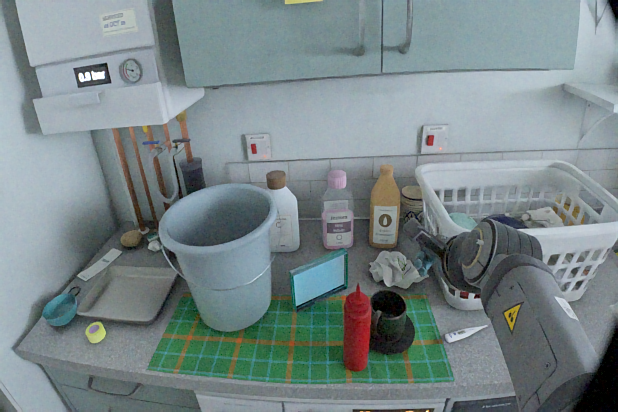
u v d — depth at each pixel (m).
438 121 1.011
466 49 0.630
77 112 0.787
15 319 0.792
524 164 0.890
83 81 0.783
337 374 0.659
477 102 0.972
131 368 0.702
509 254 0.273
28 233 0.866
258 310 0.780
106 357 0.730
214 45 0.684
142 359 0.724
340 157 1.095
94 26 0.720
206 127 1.105
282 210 0.972
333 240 1.008
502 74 0.929
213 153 1.141
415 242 1.020
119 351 0.745
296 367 0.683
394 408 0.665
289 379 0.659
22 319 0.817
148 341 0.770
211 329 0.792
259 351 0.726
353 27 0.640
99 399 0.850
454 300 0.759
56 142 0.990
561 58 0.608
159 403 0.809
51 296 0.936
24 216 0.855
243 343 0.749
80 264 1.079
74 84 0.790
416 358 0.668
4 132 0.793
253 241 0.659
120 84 0.778
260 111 1.062
